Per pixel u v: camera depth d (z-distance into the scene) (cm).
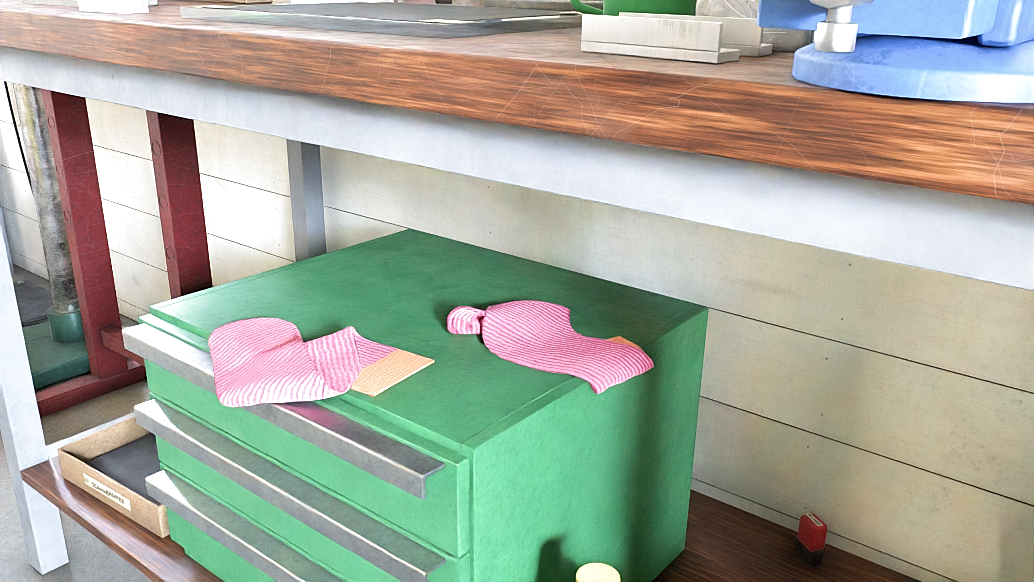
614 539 102.0
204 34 70.3
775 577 115.4
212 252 208.8
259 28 70.9
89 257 192.8
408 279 115.5
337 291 110.9
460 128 61.6
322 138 71.2
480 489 77.6
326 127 70.6
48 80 98.1
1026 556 109.3
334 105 69.2
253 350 92.9
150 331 101.0
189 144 161.6
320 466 87.9
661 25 52.5
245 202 194.6
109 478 125.7
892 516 119.0
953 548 114.9
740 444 131.1
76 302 218.5
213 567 109.5
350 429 80.6
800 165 42.8
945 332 108.1
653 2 67.9
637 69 47.4
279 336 96.3
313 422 81.8
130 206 227.6
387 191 164.5
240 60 68.3
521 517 84.2
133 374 207.7
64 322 217.0
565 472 89.0
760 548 121.1
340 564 90.6
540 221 143.4
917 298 109.1
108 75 89.7
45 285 269.7
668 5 68.1
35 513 140.0
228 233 202.3
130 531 122.3
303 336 97.4
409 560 78.7
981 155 37.7
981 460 109.6
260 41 66.1
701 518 127.5
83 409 196.3
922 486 115.3
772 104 42.8
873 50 40.1
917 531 117.4
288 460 91.4
